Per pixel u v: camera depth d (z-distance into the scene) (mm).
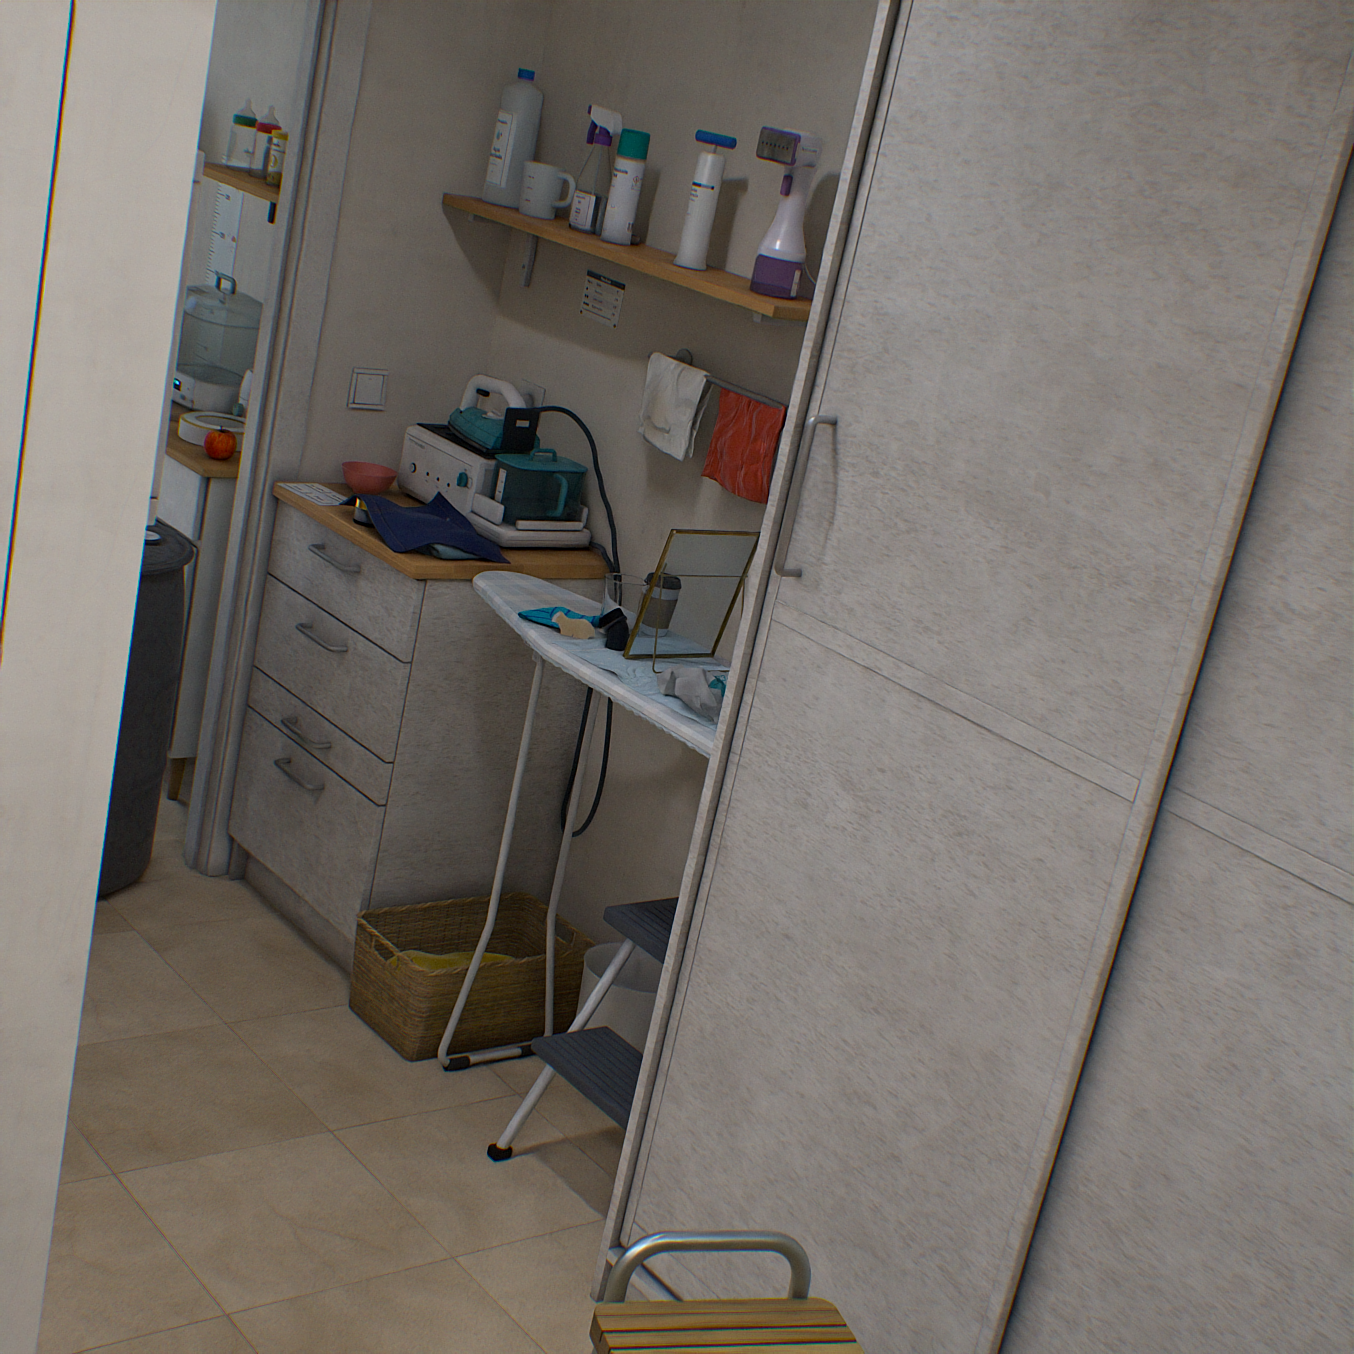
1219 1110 2402
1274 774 2331
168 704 4239
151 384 1452
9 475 1412
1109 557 2462
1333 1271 2292
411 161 4165
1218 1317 2412
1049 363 2523
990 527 2605
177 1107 3561
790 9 3694
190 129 1404
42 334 1391
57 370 1406
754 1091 2983
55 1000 1585
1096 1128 2542
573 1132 3749
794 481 2809
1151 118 2396
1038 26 2520
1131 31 2414
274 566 4246
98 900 4255
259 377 4185
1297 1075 2320
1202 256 2348
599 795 4073
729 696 2971
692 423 3840
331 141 4025
